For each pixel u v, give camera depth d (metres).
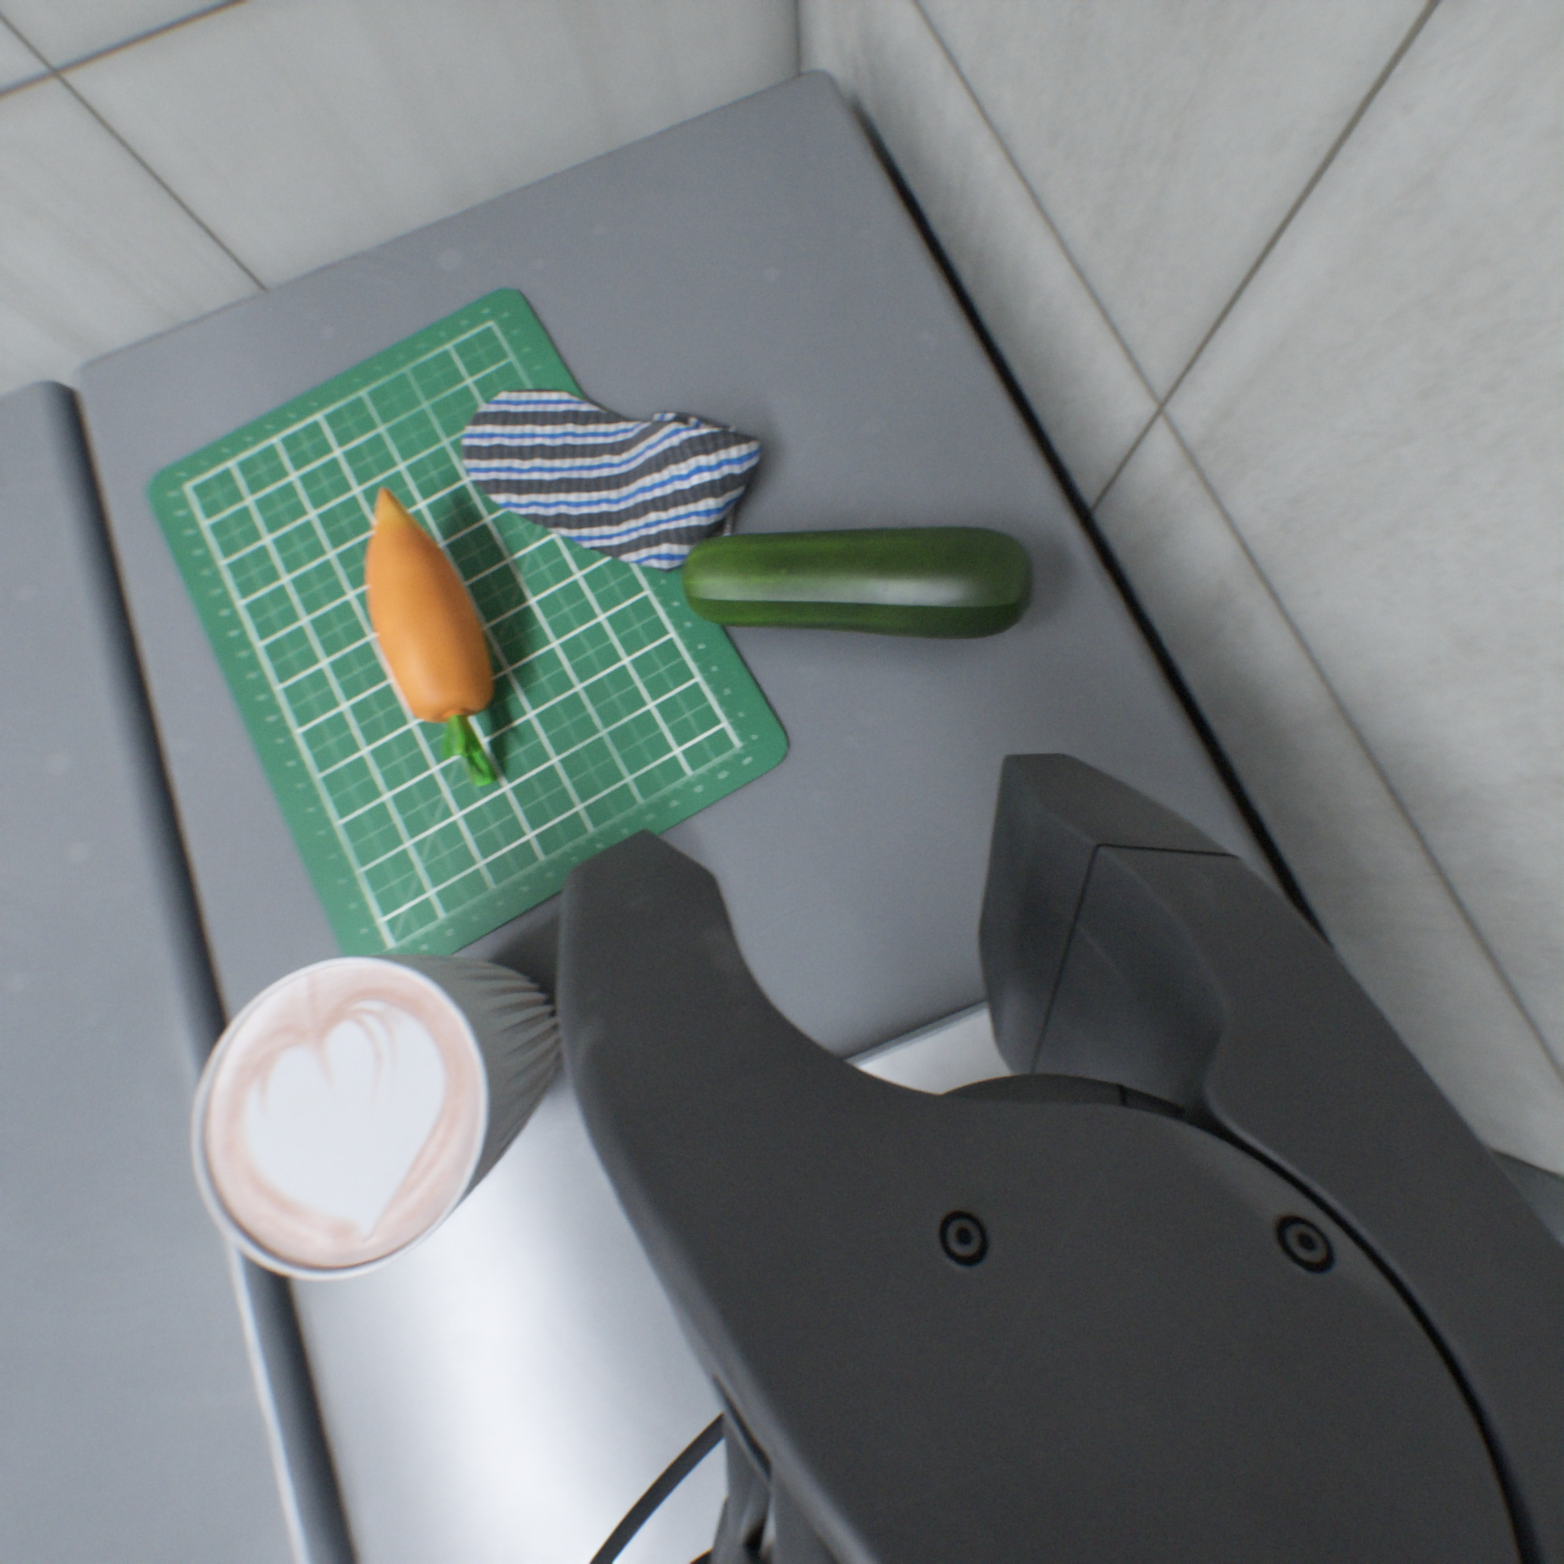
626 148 0.380
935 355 0.345
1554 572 0.172
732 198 0.369
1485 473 0.178
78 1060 0.307
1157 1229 0.061
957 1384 0.053
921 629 0.288
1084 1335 0.055
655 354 0.355
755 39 0.450
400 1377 0.277
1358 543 0.220
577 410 0.344
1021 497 0.329
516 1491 0.268
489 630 0.330
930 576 0.272
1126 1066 0.107
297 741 0.326
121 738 0.335
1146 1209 0.062
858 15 0.376
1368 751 0.250
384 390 0.357
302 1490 0.273
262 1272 0.290
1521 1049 0.239
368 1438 0.274
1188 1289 0.058
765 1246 0.062
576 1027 0.084
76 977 0.314
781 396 0.346
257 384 0.366
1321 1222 0.061
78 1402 0.282
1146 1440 0.050
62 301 0.434
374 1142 0.204
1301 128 0.186
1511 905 0.220
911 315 0.350
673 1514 0.263
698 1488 0.264
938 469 0.334
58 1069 0.307
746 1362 0.055
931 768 0.308
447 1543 0.266
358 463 0.351
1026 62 0.272
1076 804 0.117
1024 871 0.128
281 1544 0.269
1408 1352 0.054
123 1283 0.289
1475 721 0.207
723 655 0.321
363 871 0.312
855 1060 0.279
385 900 0.309
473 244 0.374
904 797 0.307
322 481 0.350
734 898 0.303
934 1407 0.053
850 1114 0.071
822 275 0.358
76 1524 0.274
